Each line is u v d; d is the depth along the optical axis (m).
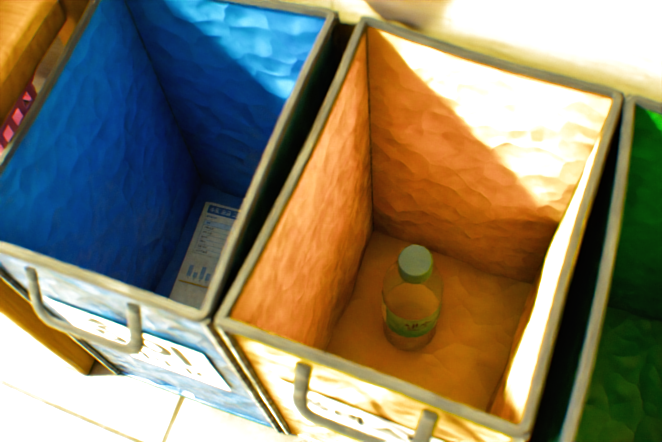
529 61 0.609
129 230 0.832
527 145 0.674
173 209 0.937
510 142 0.680
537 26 0.570
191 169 0.963
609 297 0.883
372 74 0.675
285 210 0.549
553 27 0.564
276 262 0.587
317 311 0.790
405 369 0.892
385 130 0.745
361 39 0.607
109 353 0.821
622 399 0.860
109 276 0.818
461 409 0.478
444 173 0.773
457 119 0.684
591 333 0.493
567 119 0.619
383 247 0.959
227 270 0.528
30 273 0.558
